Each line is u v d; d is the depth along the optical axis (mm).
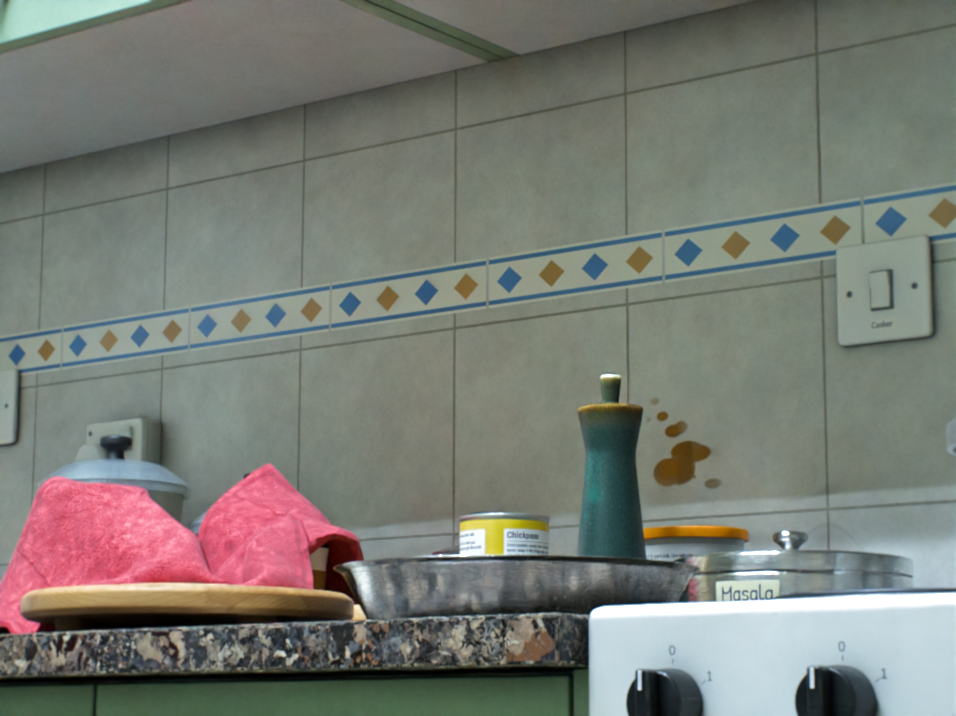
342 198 2203
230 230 2294
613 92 2015
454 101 2131
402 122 2168
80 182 2450
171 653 1392
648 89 1991
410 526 2088
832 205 1856
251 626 1353
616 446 1698
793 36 1904
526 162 2065
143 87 2195
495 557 1344
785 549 1663
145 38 2040
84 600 1529
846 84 1865
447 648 1257
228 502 2012
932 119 1810
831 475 1820
